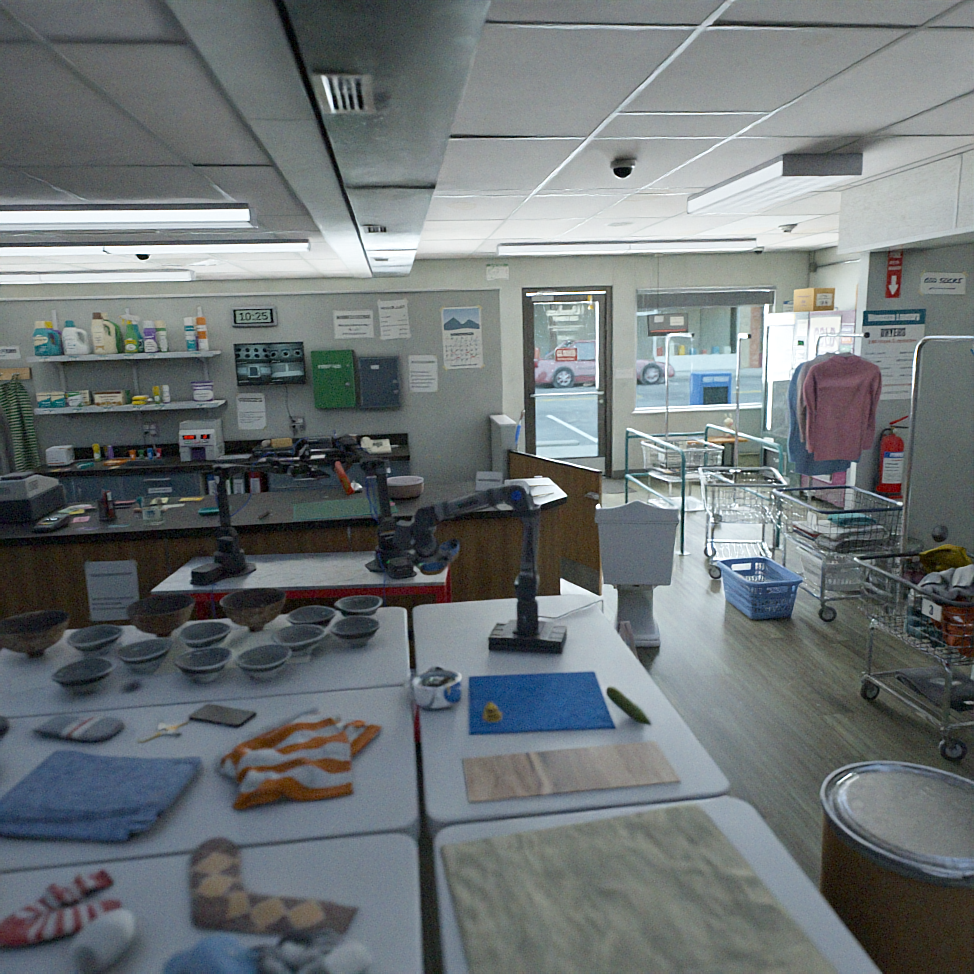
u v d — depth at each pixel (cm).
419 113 205.2
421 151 249.2
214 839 145.0
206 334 565.0
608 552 411.2
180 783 160.1
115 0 143.1
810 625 465.1
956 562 346.7
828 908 125.0
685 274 893.4
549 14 198.4
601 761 168.1
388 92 184.9
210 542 363.2
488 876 133.5
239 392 593.1
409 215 384.8
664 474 723.9
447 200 475.4
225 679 214.6
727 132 327.5
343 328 593.1
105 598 362.1
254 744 173.5
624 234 681.6
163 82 188.6
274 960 108.1
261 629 248.9
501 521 378.1
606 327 900.5
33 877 137.9
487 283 868.7
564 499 399.5
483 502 223.2
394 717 190.5
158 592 311.6
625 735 179.0
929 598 329.0
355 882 133.9
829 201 529.1
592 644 230.6
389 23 145.0
